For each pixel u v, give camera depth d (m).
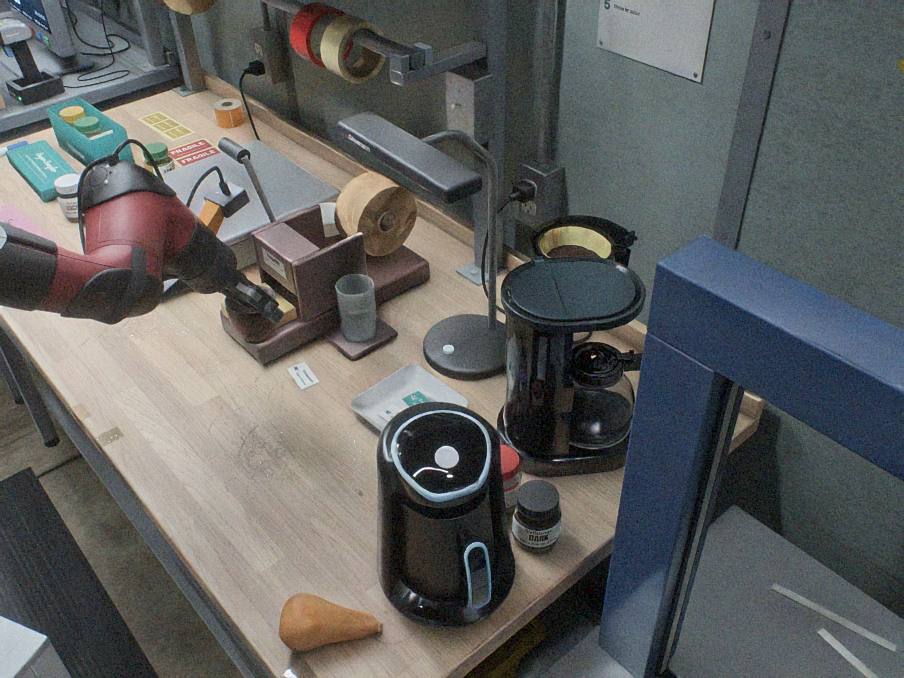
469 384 1.400
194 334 1.519
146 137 2.128
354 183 1.515
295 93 2.078
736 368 0.748
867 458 0.682
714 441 0.845
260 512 1.206
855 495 1.298
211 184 1.733
